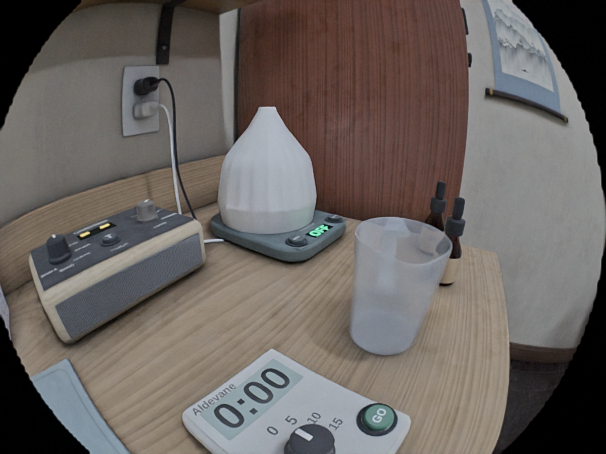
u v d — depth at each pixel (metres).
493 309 0.232
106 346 0.181
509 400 0.762
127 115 0.347
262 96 0.498
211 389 0.163
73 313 0.163
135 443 0.104
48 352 0.146
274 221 0.349
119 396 0.138
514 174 0.860
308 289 0.284
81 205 0.305
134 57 0.324
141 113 0.346
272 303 0.261
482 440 0.098
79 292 0.170
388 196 0.434
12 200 0.203
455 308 0.243
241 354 0.198
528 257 0.900
